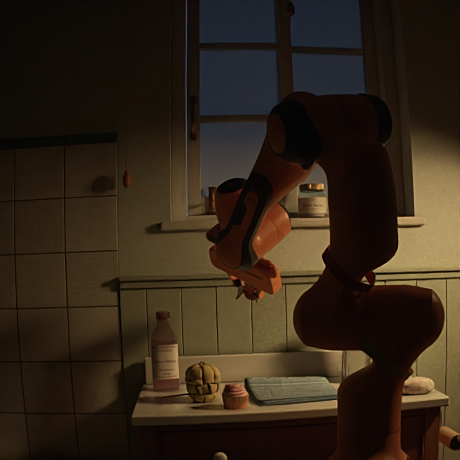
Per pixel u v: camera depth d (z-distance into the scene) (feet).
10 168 5.538
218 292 5.773
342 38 6.415
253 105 6.215
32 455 5.628
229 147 6.201
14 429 5.603
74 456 5.675
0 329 5.569
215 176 6.194
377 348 3.352
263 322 5.826
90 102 5.636
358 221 3.164
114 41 5.641
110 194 5.654
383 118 3.368
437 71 5.997
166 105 5.717
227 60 6.173
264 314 5.825
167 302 5.726
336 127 3.238
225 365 5.704
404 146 6.183
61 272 5.622
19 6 5.515
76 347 5.654
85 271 5.647
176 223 5.705
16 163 5.544
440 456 6.062
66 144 5.599
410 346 3.306
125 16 5.644
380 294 3.366
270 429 4.674
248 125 6.215
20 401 5.605
